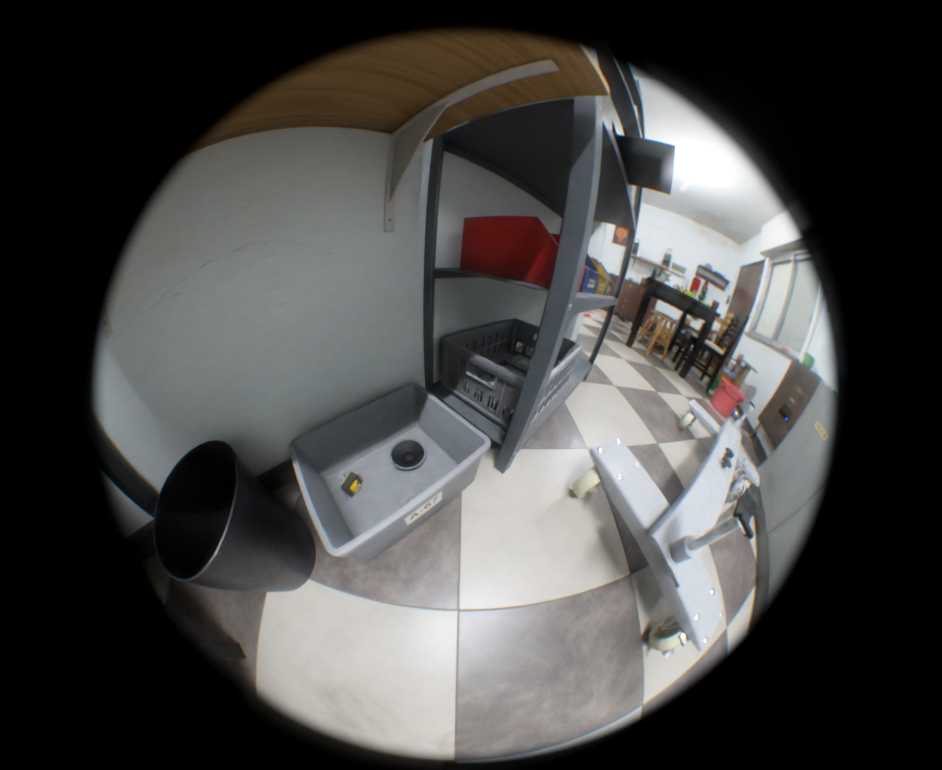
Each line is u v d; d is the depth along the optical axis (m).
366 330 0.408
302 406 0.371
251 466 0.306
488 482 0.500
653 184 0.177
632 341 1.564
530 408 0.367
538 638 0.191
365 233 0.284
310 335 0.319
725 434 0.394
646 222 1.996
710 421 0.534
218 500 0.184
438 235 0.390
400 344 0.495
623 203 0.320
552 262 0.269
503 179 0.379
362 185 0.216
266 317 0.236
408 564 0.319
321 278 0.279
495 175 0.357
